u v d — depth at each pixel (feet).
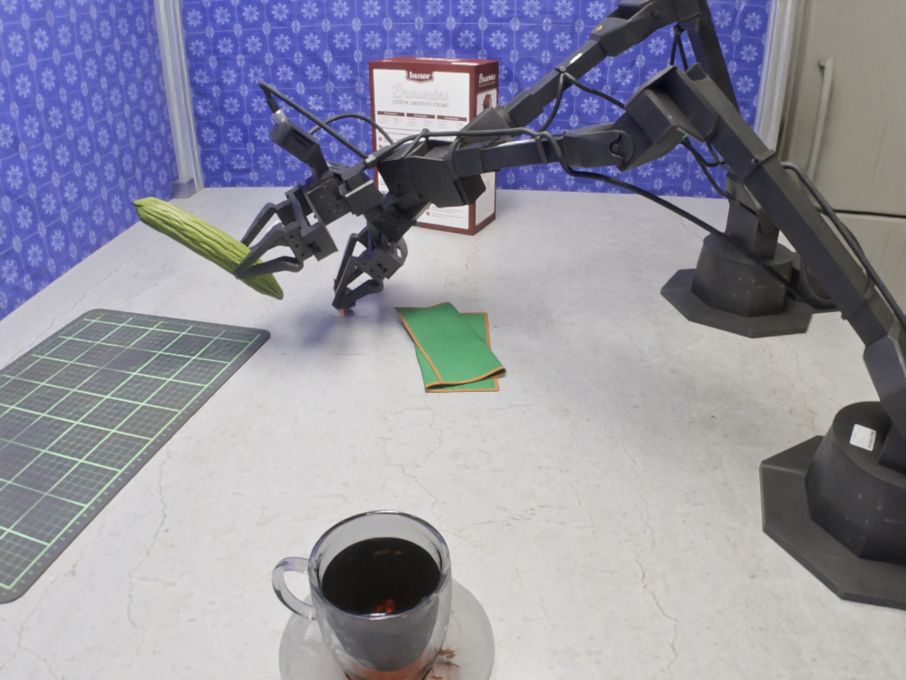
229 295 2.966
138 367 2.387
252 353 2.481
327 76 4.161
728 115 1.540
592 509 1.756
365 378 2.344
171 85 4.127
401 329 2.670
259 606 1.463
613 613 1.450
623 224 3.835
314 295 2.959
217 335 2.609
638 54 3.944
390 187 2.389
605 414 2.147
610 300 2.913
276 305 2.870
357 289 2.641
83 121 3.282
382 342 2.575
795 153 5.246
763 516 1.685
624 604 1.472
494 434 2.056
